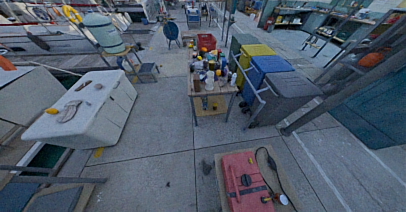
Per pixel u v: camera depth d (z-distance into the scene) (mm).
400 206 1225
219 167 933
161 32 4832
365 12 3714
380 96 1471
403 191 1317
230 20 3444
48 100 2116
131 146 1562
